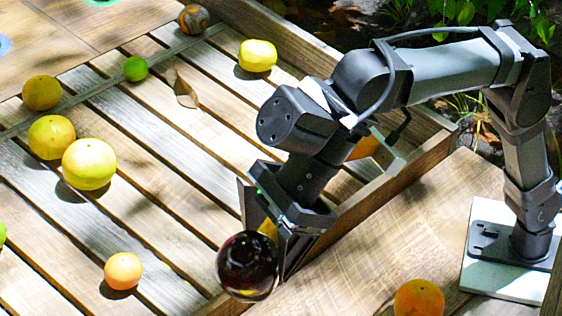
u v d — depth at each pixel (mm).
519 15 3425
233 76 2002
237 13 2099
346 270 1621
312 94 1227
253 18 2072
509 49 1342
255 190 1298
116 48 2029
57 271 1582
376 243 1673
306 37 2002
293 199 1243
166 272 1606
